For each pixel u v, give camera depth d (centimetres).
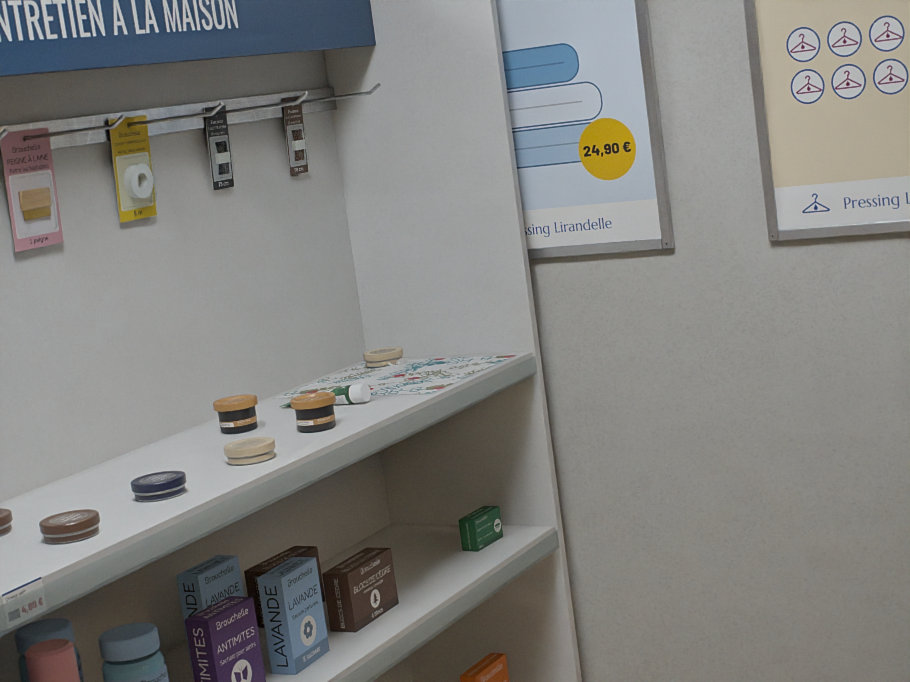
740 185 269.0
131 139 245.1
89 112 239.8
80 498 217.2
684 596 288.2
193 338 258.3
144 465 232.9
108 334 241.3
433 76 283.9
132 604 243.3
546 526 290.2
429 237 290.4
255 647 222.4
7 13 210.8
